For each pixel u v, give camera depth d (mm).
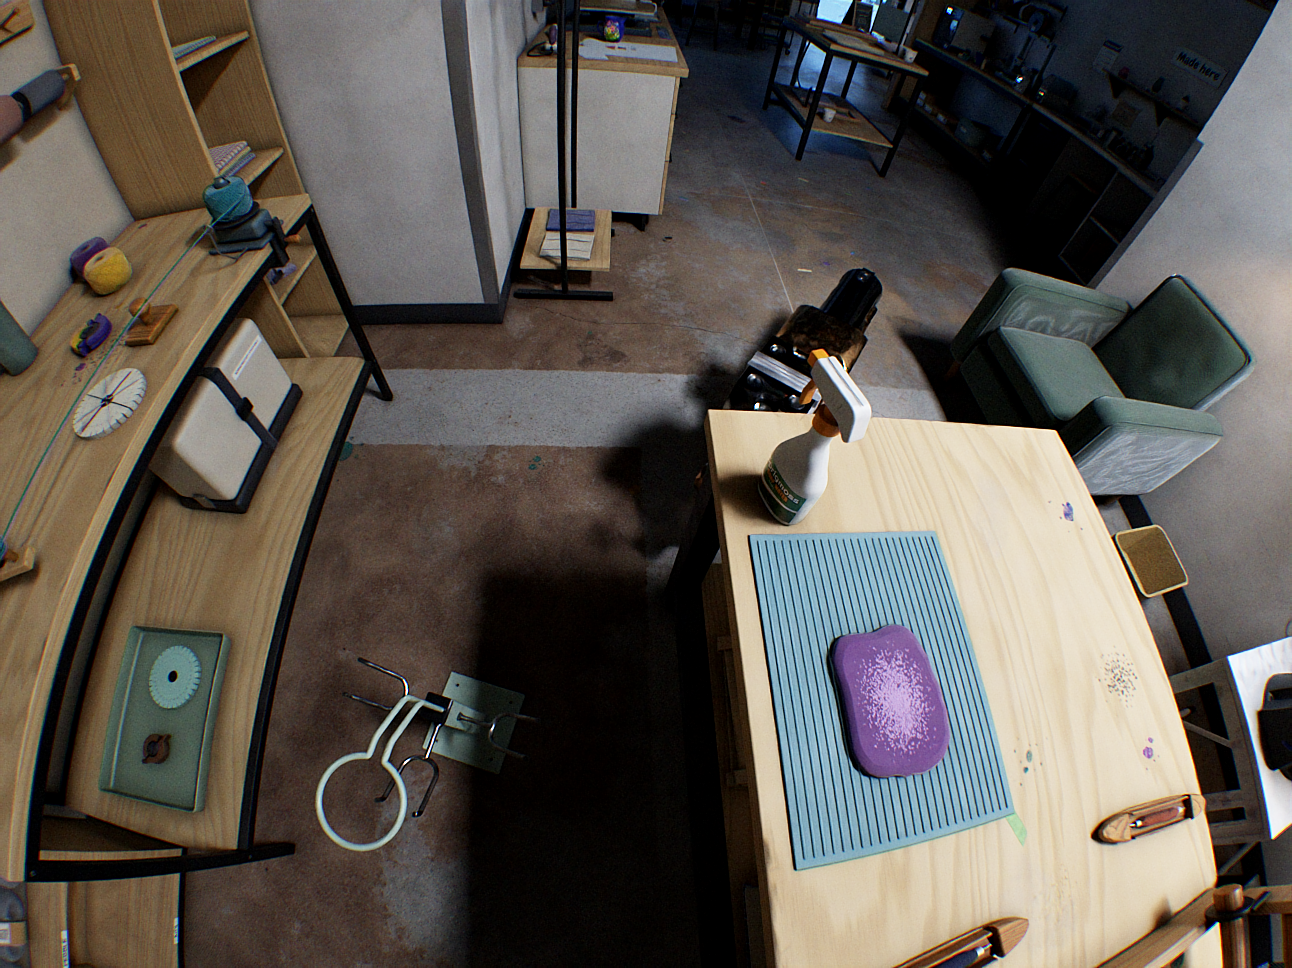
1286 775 514
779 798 446
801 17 3015
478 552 1318
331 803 912
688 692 1005
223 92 906
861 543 620
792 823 430
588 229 2001
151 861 445
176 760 726
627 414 1658
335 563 1232
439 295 1684
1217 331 1211
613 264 2137
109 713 729
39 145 501
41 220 575
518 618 1235
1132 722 518
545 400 1646
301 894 783
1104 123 2754
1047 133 2789
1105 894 391
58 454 497
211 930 669
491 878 893
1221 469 1315
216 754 761
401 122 1142
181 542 987
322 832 872
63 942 315
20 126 396
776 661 521
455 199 1377
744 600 561
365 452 1438
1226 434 1292
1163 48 2038
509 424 1571
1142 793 462
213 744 770
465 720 884
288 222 883
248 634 911
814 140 3565
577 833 977
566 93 1727
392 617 1181
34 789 289
